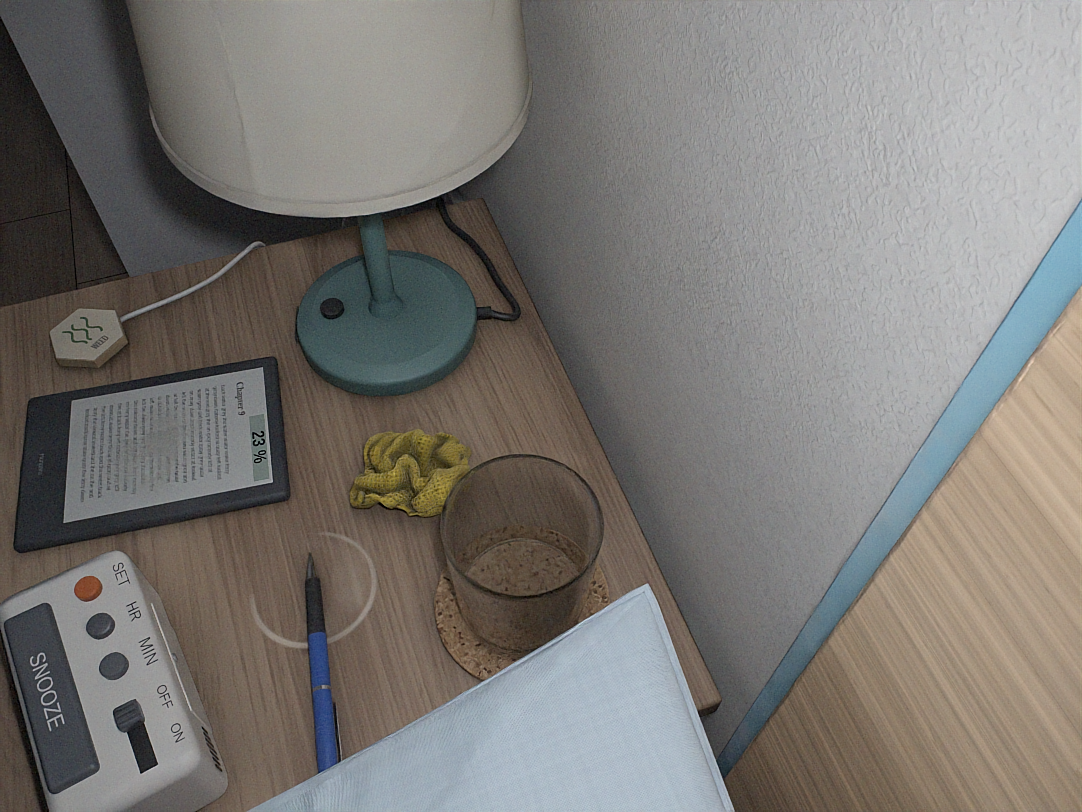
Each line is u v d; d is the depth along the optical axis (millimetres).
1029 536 170
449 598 512
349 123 389
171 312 641
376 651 499
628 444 580
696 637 554
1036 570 171
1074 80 195
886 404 296
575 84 494
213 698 482
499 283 657
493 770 240
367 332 604
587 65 469
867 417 309
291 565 528
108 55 835
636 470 579
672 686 263
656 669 264
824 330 320
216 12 354
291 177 407
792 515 383
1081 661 166
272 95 377
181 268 667
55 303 644
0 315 636
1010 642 184
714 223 379
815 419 343
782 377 359
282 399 599
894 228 268
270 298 651
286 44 360
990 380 217
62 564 525
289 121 386
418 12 368
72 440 565
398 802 240
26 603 441
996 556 181
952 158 237
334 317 610
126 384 592
